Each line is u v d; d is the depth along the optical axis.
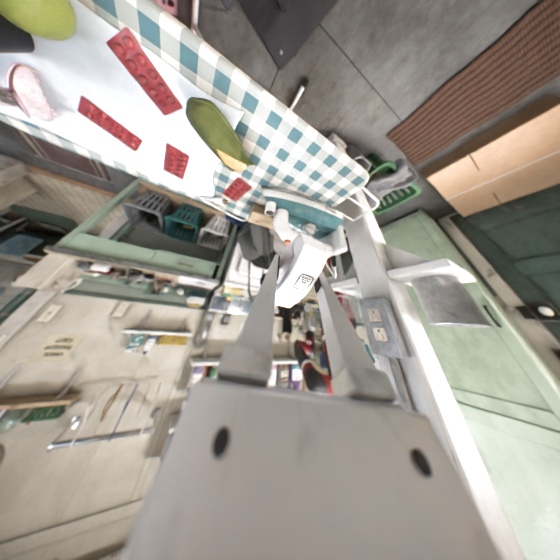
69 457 0.927
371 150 1.157
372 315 0.368
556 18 0.638
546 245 1.137
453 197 1.341
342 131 1.063
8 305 1.968
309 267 0.150
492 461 0.808
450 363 1.046
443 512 0.051
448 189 1.276
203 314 1.641
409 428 0.067
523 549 0.681
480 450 0.846
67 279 1.039
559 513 0.653
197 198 0.453
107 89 0.247
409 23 0.680
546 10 0.624
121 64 0.221
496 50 0.718
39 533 0.791
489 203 1.361
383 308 0.355
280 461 0.052
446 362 1.062
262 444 0.054
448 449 0.235
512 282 1.189
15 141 1.321
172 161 0.347
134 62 0.217
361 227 0.544
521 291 1.142
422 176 1.308
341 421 0.064
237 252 1.494
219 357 1.527
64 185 1.746
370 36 0.717
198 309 1.640
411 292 1.381
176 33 0.194
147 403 1.170
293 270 0.145
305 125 0.275
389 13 0.662
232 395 0.062
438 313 0.332
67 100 0.265
